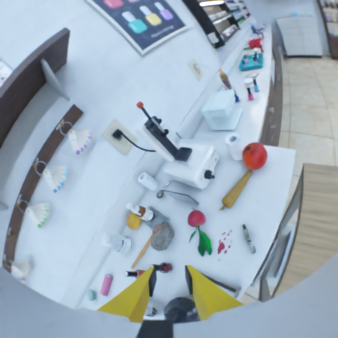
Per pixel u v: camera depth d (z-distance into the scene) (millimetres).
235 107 616
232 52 855
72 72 310
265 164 322
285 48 1520
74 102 346
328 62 833
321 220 174
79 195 416
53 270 355
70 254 408
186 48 572
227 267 249
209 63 710
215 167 427
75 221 416
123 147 488
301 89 1154
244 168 360
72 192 398
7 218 240
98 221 476
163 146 410
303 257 166
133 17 351
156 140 390
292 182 887
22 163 272
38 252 318
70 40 260
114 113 443
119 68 406
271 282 535
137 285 61
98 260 476
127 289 55
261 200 285
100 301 370
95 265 468
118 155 487
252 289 661
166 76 541
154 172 586
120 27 333
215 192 380
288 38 1173
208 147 392
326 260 120
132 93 466
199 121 712
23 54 173
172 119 614
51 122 314
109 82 400
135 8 335
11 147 238
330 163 668
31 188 292
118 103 442
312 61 1115
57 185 330
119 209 510
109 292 379
